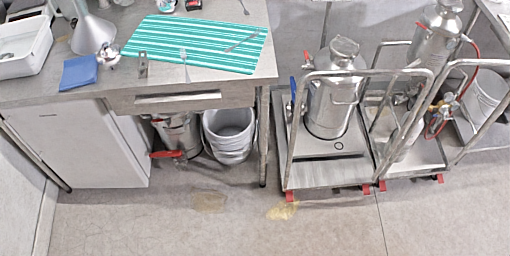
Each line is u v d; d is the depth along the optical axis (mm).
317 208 1777
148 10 1340
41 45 1170
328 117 1580
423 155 1737
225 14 1289
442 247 1581
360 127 1865
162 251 1680
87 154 1531
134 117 1689
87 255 1667
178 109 1226
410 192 1785
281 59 1883
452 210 1695
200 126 1781
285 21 1660
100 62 1085
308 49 1824
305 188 1686
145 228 1755
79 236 1730
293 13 1618
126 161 1595
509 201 1677
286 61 1897
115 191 1886
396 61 1904
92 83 1120
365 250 1623
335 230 1699
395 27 1685
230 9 1306
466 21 1618
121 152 1524
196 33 1225
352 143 1723
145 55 1141
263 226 1738
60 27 1334
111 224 1771
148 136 1927
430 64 1410
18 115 1253
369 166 1723
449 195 1749
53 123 1313
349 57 1326
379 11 1599
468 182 1782
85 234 1737
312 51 1837
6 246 1336
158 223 1770
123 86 1101
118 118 1459
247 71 1102
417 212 1713
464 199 1724
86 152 1515
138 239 1720
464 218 1658
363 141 1812
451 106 1405
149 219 1784
